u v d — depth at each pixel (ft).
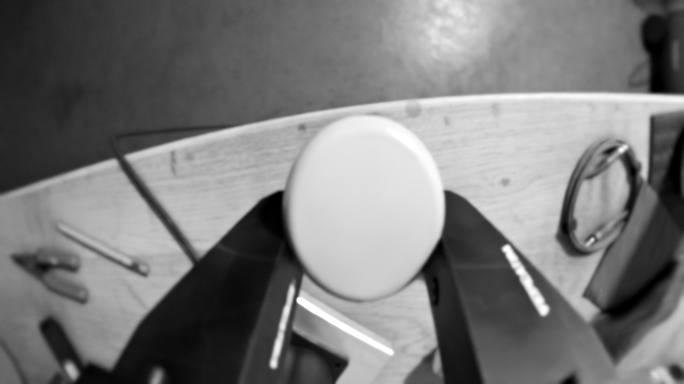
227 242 0.247
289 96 3.335
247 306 0.188
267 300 0.196
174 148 0.703
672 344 0.979
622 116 0.702
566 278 0.821
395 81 3.323
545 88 3.339
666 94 2.891
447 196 0.304
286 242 0.253
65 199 0.724
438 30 3.192
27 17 2.780
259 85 3.295
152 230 0.753
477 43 3.223
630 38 3.131
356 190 0.234
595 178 0.746
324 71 3.283
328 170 0.230
